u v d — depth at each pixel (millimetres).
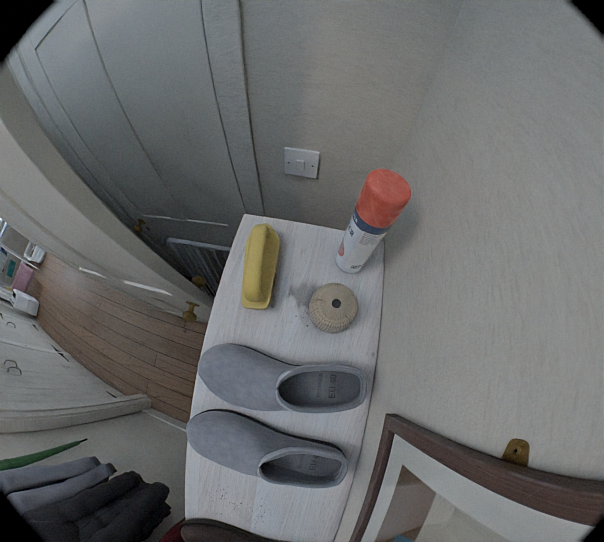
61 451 231
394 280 358
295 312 373
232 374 277
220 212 769
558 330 65
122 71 202
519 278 106
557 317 68
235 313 363
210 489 236
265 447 237
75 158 407
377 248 432
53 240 276
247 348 319
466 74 140
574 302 57
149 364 1385
